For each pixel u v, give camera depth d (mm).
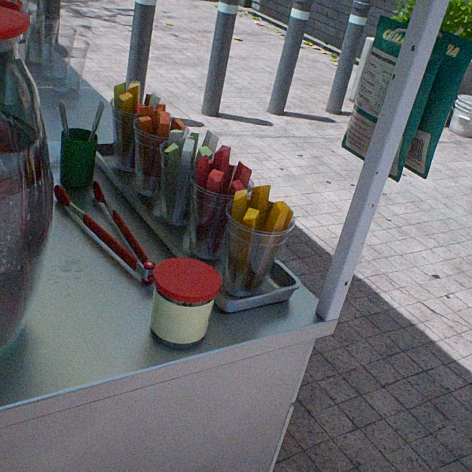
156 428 768
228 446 884
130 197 996
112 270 836
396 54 729
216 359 741
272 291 815
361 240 775
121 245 850
